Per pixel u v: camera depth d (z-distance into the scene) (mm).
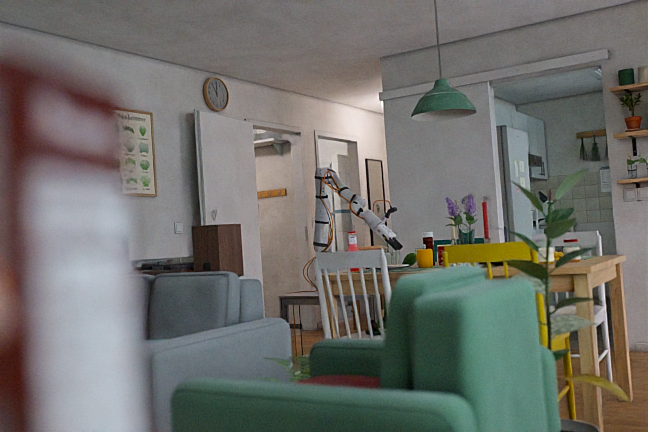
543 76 5234
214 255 3515
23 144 266
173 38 5007
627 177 4903
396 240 3897
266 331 2979
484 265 3331
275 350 3010
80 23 4542
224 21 4701
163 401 2453
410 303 1581
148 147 5370
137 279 3381
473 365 1496
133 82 5316
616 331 3591
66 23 4524
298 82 6692
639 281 4865
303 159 7175
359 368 2225
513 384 1687
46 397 269
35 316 265
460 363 1491
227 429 1678
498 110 7127
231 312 3051
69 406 285
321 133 7507
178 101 5712
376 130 8611
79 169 308
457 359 1494
